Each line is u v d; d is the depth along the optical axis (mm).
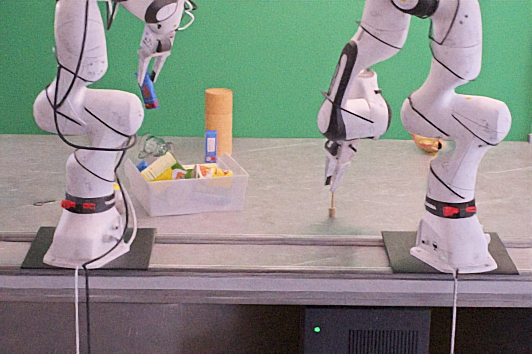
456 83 2971
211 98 3984
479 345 3977
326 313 3462
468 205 3072
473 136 3004
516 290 3044
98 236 3031
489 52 4194
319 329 3475
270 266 3049
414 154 4101
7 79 4202
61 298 3048
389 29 3019
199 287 3033
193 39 4171
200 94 4223
